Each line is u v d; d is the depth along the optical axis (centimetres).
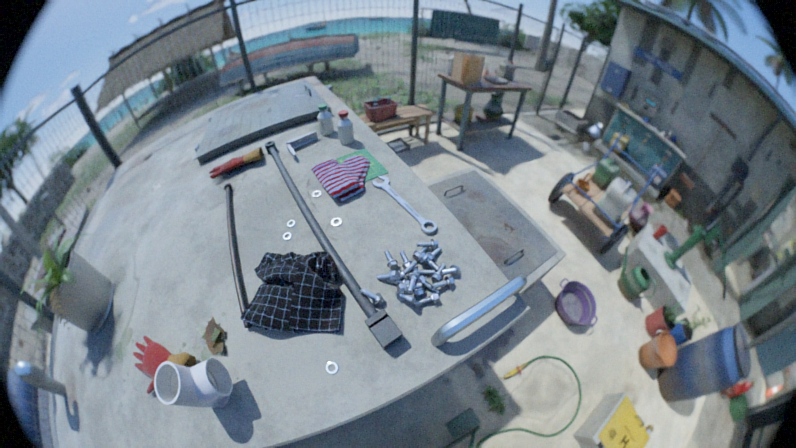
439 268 51.2
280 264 46.7
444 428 98.4
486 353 124.7
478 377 115.9
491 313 46.0
